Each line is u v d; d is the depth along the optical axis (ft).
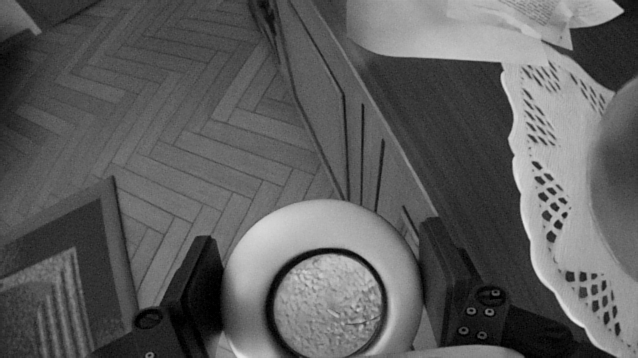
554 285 0.873
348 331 0.437
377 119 1.156
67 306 3.020
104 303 3.020
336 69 1.492
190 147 3.607
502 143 1.051
